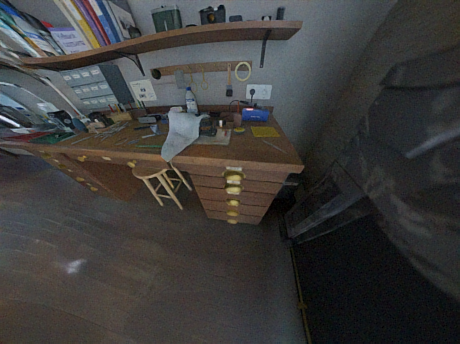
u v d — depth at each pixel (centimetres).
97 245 74.8
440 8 28.8
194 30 39.3
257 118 60.4
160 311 51.4
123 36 44.9
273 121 62.0
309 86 60.9
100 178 78.8
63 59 50.3
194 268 67.7
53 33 49.7
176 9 38.0
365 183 27.5
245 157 35.4
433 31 28.7
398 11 35.1
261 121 62.0
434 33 28.5
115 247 74.8
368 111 26.1
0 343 46.7
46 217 89.9
